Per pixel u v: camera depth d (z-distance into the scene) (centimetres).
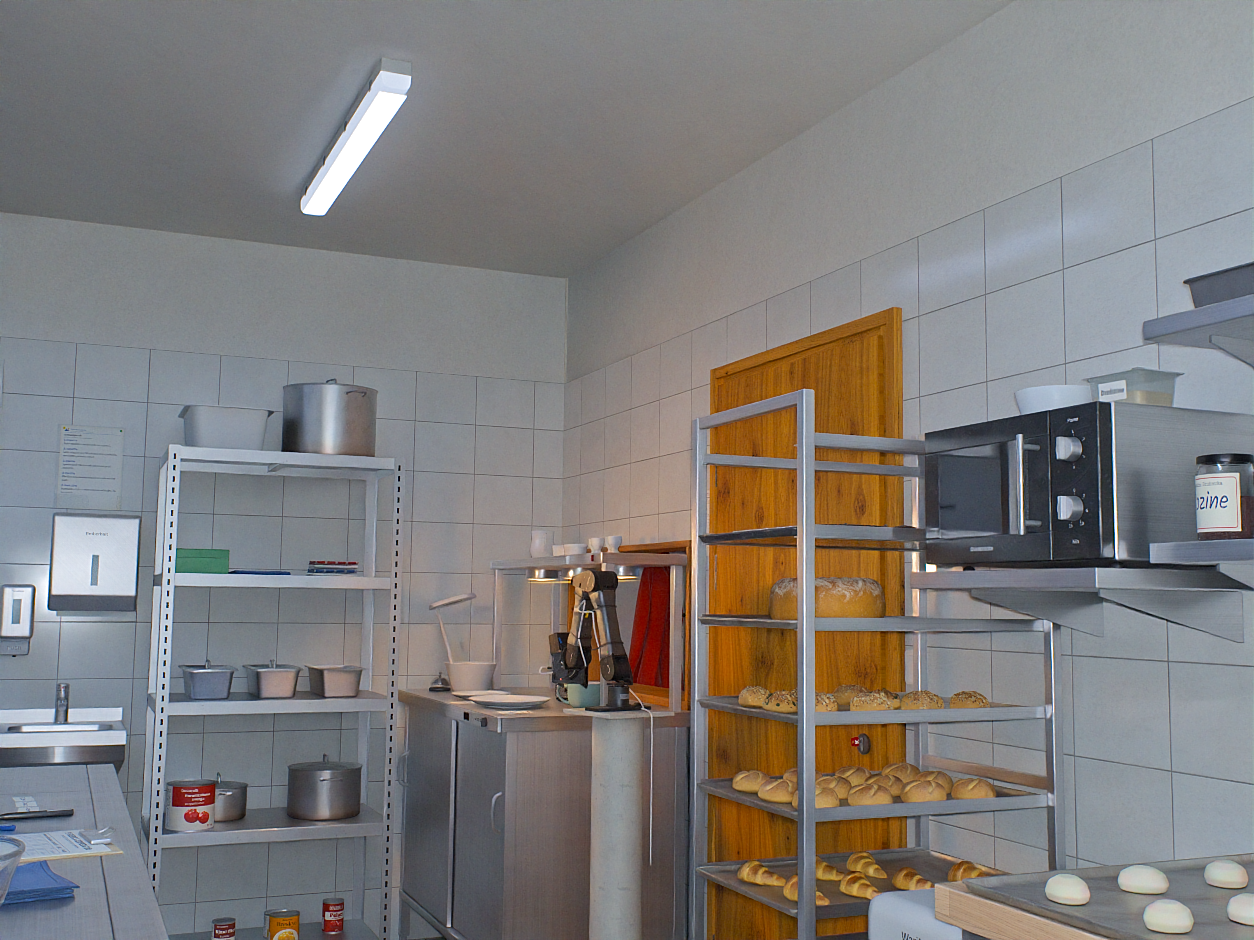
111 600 454.4
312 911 483.3
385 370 513.1
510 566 484.2
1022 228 284.1
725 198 417.9
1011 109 290.9
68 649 458.4
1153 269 248.9
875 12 298.3
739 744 381.9
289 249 503.2
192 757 471.5
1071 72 273.8
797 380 362.7
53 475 461.7
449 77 338.7
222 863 472.3
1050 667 262.2
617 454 486.4
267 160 404.9
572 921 390.8
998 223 291.7
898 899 221.7
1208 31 240.8
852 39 312.7
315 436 460.7
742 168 406.6
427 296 523.6
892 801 253.2
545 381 540.6
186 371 483.0
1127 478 209.7
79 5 300.0
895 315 322.7
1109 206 260.4
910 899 220.6
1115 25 262.7
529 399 536.2
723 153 393.2
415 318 520.8
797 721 241.6
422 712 478.7
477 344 530.2
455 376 524.4
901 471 304.8
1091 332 263.1
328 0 295.9
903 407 321.1
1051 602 250.7
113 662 463.9
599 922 357.4
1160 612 218.0
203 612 477.6
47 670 455.2
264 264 498.9
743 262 404.2
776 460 291.6
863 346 333.3
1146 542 210.1
